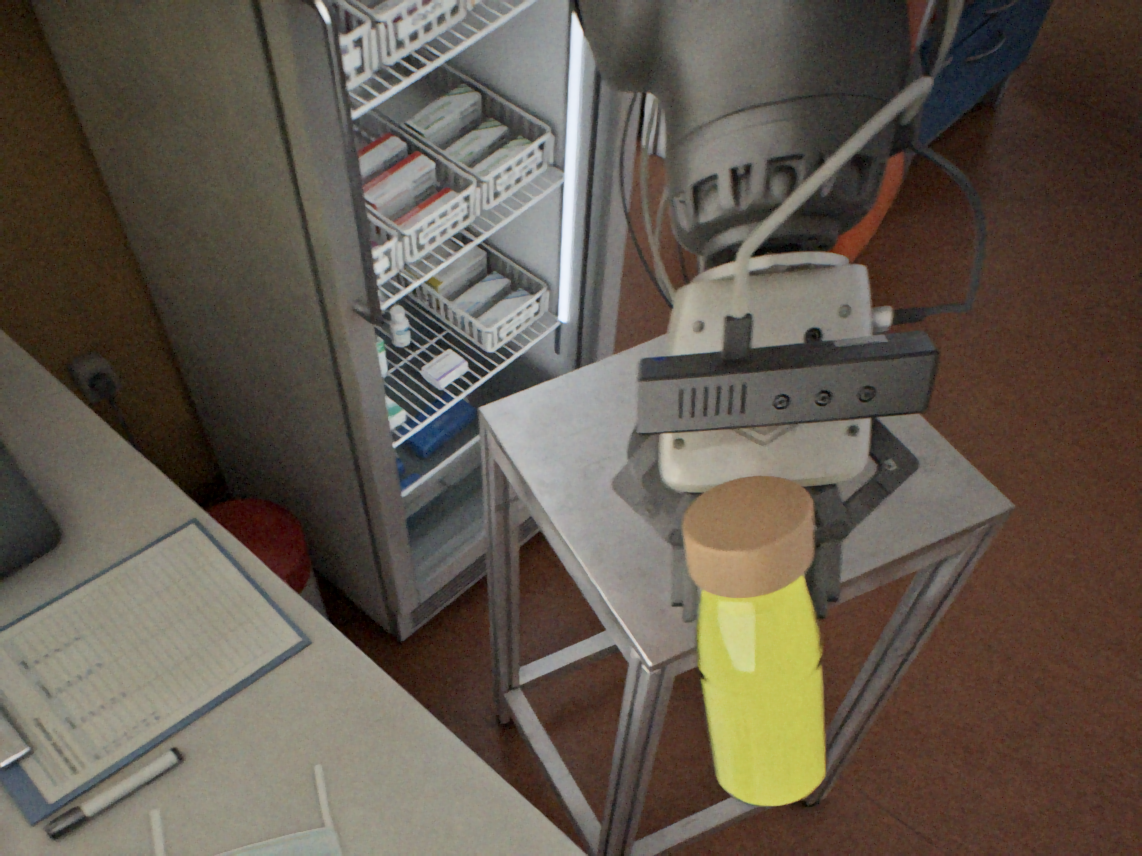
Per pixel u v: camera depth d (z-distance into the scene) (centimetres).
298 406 164.5
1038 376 236.9
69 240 172.9
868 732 192.8
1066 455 224.9
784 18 44.5
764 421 45.3
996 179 271.2
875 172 47.5
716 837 182.9
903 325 247.7
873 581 116.7
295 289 139.7
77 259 175.6
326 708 99.0
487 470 136.7
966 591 208.3
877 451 51.3
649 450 53.1
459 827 91.9
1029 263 255.3
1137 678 196.6
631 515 118.9
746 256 42.7
